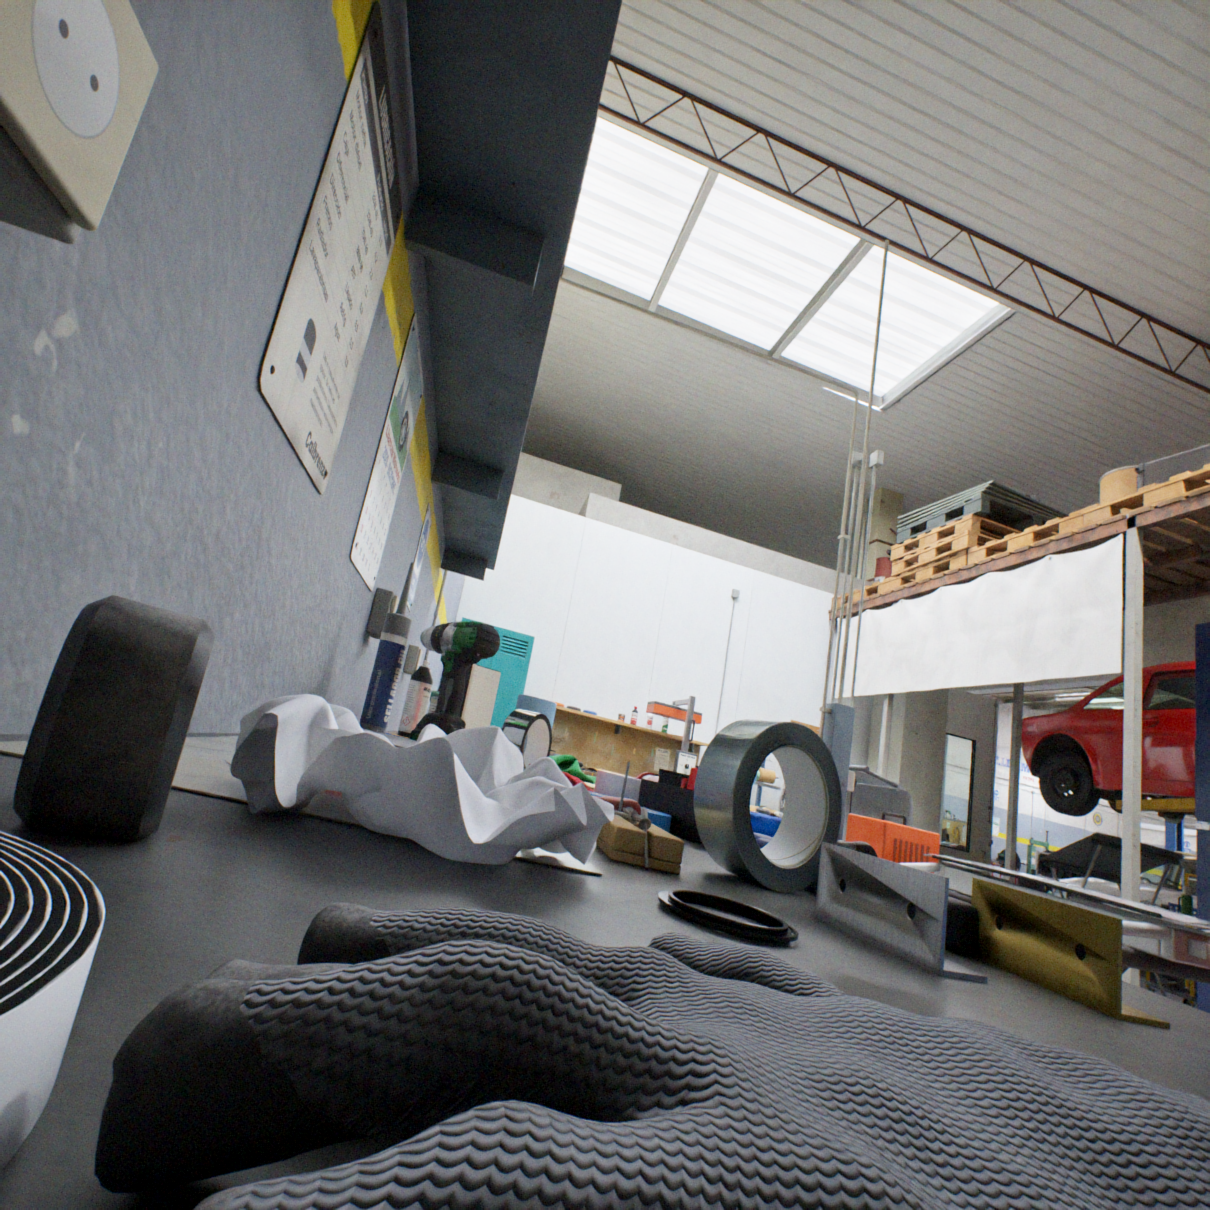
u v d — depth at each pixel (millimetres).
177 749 201
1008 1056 110
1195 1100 124
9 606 345
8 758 289
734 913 331
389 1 722
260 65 479
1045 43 3328
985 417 6163
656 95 4102
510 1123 62
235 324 528
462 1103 77
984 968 347
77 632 193
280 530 742
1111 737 5954
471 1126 62
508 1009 79
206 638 217
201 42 404
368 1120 74
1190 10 3067
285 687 901
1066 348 5140
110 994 112
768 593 7024
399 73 814
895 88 3704
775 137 4130
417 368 1358
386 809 290
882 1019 117
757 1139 71
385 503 1328
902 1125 86
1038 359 5321
